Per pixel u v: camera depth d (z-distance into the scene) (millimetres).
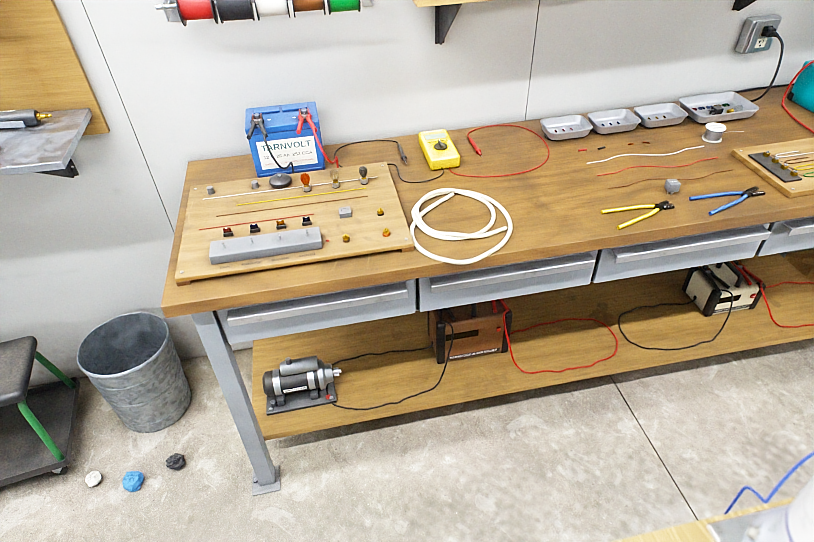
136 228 1854
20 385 1700
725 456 1916
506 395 2120
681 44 1832
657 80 1899
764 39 1837
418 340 2075
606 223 1435
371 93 1719
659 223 1429
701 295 2130
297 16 1537
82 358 1884
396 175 1638
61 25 1427
